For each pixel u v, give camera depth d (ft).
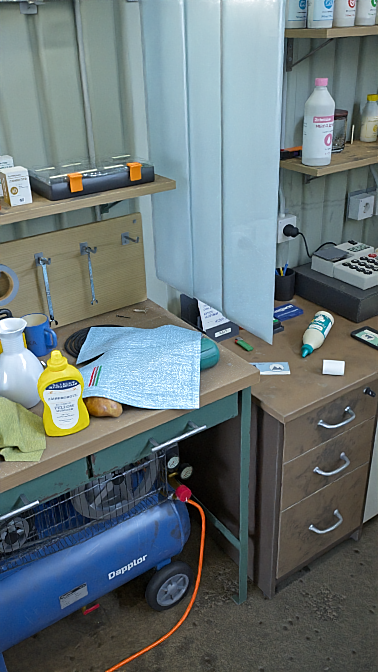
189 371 4.669
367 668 5.654
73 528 5.242
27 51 4.690
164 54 5.353
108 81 5.149
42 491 4.191
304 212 7.129
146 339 5.065
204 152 5.978
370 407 5.968
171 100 5.556
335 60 6.544
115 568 5.630
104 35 4.982
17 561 5.141
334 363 5.551
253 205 6.655
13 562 5.122
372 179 7.580
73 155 5.219
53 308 5.601
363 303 6.404
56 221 5.399
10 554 5.052
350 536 7.018
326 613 6.180
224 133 6.077
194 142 5.915
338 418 5.712
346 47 6.512
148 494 5.506
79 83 5.045
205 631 6.043
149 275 6.161
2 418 4.055
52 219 5.331
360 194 7.503
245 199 6.507
